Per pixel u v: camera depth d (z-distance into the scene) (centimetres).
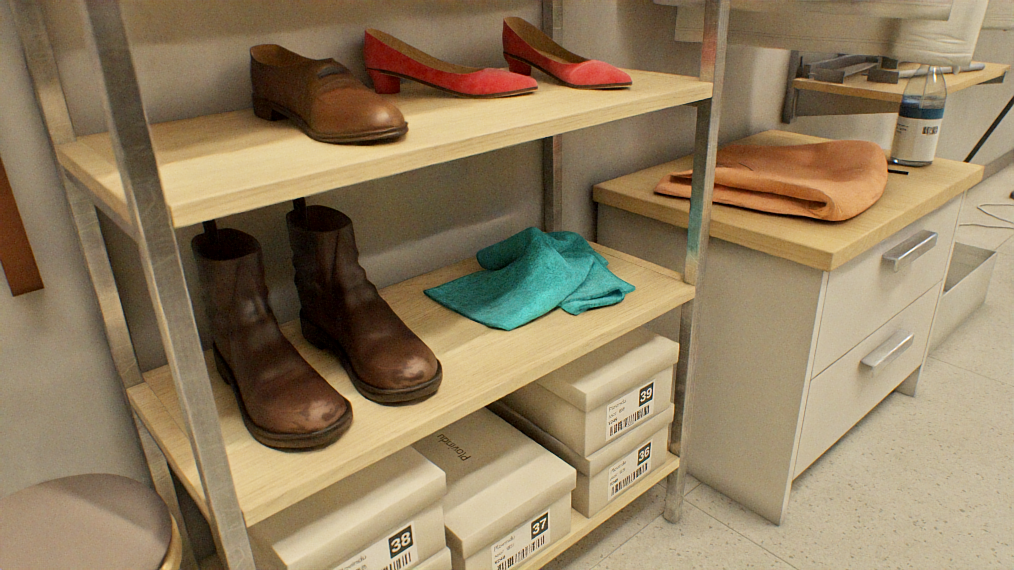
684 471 114.5
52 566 61.0
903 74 152.2
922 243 114.3
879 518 117.3
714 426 120.9
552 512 93.8
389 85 86.5
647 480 107.4
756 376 111.2
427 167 101.2
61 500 68.8
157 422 73.5
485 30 100.7
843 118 183.9
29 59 64.8
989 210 250.5
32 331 73.8
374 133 62.3
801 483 125.8
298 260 82.8
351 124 62.6
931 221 121.9
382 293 100.4
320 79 67.1
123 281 78.4
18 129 67.7
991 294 190.6
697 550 112.5
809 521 117.3
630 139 129.1
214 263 72.4
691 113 139.1
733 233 104.9
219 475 58.5
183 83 76.5
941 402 146.4
